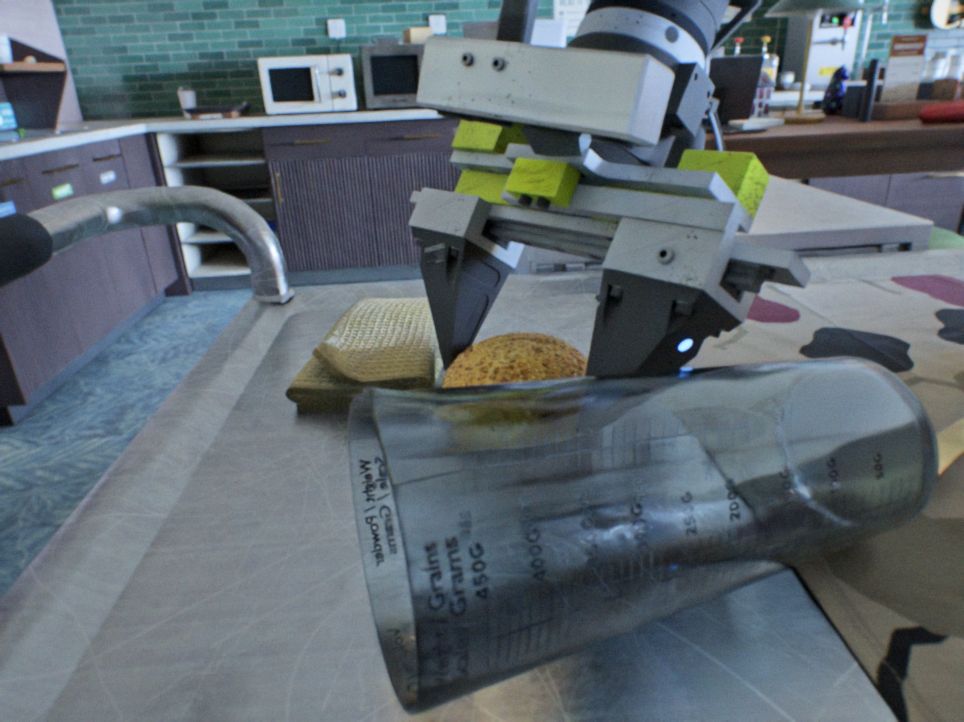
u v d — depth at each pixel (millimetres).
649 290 237
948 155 1766
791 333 386
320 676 178
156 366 2770
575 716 164
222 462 281
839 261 491
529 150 274
